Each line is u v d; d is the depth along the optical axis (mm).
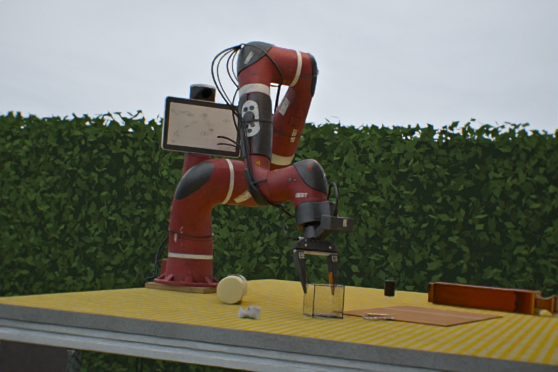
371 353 1644
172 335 1783
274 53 2487
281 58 2492
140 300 2241
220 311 2093
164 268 2744
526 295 2720
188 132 2722
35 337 1901
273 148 2651
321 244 2219
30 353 3459
